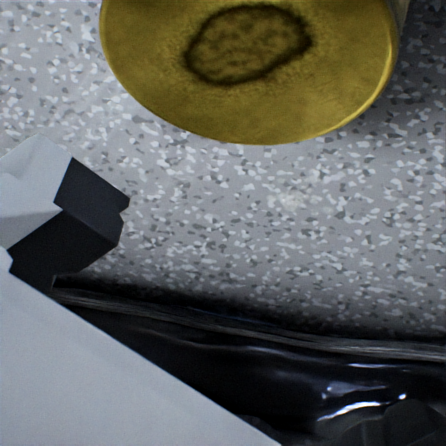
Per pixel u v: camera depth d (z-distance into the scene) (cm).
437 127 33.9
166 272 41.3
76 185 12.5
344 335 41.9
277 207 37.7
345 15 26.1
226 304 41.9
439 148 34.5
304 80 27.7
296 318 41.7
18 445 7.0
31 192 11.5
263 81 28.0
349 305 40.6
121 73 28.7
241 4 26.5
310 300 40.8
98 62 34.6
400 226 37.2
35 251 12.2
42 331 8.1
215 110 29.0
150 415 8.3
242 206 38.0
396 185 35.9
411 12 31.1
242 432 9.2
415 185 35.8
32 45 34.6
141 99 29.2
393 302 40.0
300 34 26.8
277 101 28.4
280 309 41.5
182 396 9.0
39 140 12.6
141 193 38.5
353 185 36.3
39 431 7.3
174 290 41.9
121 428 8.0
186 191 38.0
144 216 39.3
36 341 8.0
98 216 12.3
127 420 8.1
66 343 8.2
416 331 40.9
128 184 38.3
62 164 12.6
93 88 35.4
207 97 28.7
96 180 12.9
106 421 7.9
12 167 12.3
